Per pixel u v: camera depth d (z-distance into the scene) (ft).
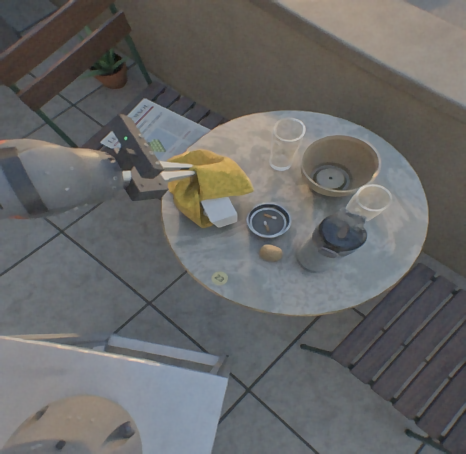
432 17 3.278
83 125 6.157
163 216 3.076
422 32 3.233
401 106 3.454
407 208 3.069
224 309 5.139
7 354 2.735
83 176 1.848
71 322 5.123
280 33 3.715
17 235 5.545
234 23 4.047
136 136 2.056
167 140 4.343
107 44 3.863
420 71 3.110
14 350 2.742
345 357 3.553
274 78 4.315
